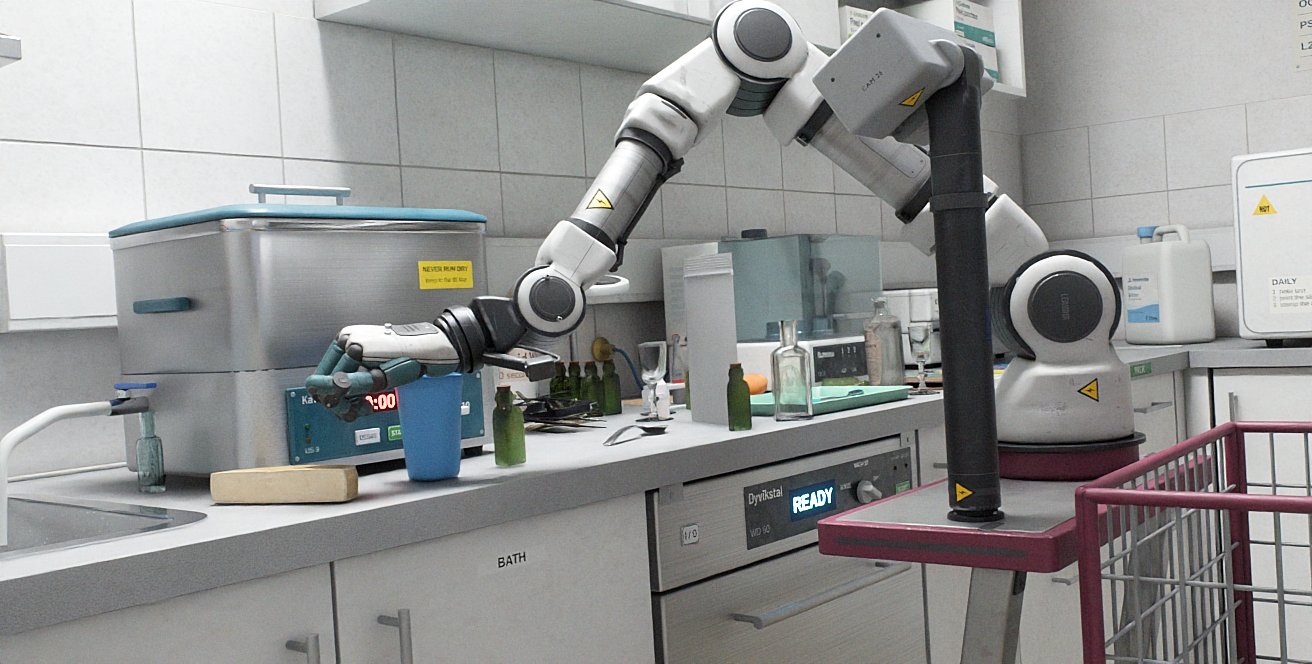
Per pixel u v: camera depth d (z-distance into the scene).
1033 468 1.288
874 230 2.883
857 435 1.628
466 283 1.383
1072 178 3.424
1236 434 1.376
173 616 0.924
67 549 0.920
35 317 1.388
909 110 1.086
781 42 1.309
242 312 1.186
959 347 1.074
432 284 1.346
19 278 1.376
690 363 1.671
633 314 2.229
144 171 1.541
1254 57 3.118
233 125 1.636
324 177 1.742
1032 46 3.486
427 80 1.888
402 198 1.846
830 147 1.337
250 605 0.973
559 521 1.234
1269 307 2.551
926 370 2.502
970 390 1.073
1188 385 2.683
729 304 1.549
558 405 1.636
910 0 2.976
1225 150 3.165
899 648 1.725
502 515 1.150
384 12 1.728
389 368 1.101
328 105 1.751
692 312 1.620
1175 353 2.599
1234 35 3.145
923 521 1.092
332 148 1.753
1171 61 3.247
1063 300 1.285
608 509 1.289
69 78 1.474
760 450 1.462
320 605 1.021
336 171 1.757
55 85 1.462
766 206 2.555
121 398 1.279
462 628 1.135
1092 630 0.982
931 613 1.804
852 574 1.639
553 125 2.091
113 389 1.502
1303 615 2.559
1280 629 0.901
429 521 1.085
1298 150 2.504
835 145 1.333
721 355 1.565
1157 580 0.956
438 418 1.178
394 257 1.309
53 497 1.222
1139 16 3.293
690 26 1.922
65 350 1.460
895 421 1.705
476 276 1.395
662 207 2.302
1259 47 3.109
